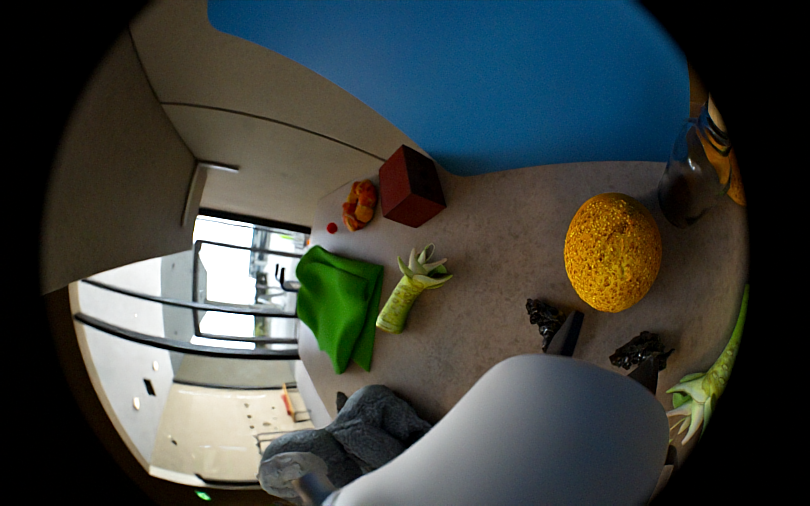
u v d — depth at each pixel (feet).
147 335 2.895
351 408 0.636
